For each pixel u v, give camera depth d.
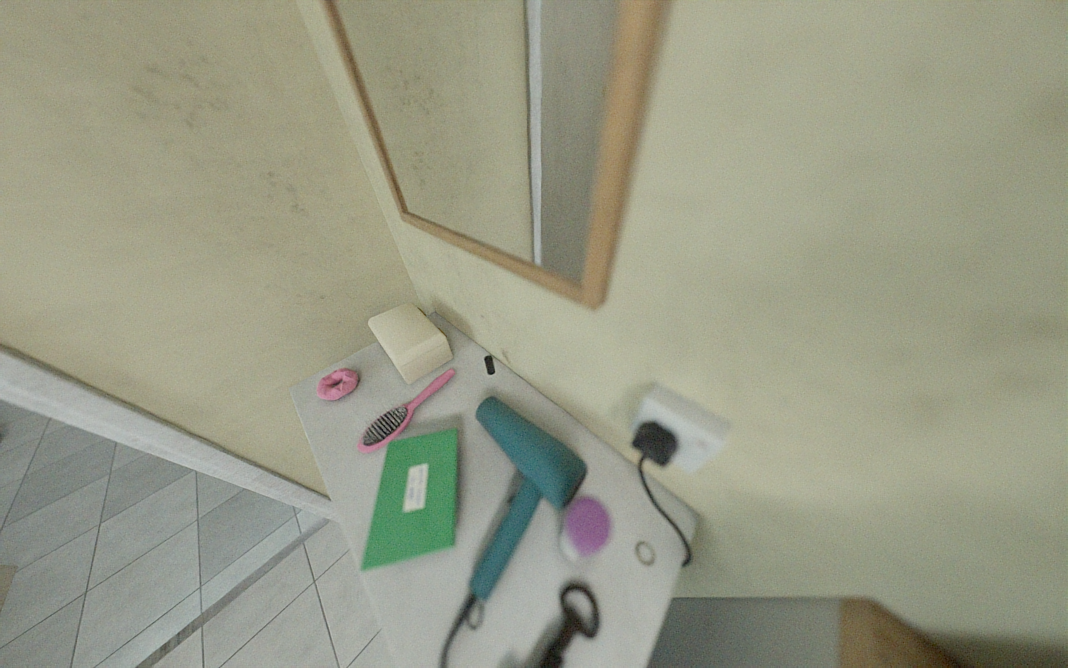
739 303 0.206
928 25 0.105
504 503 0.407
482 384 0.583
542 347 0.459
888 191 0.132
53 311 0.397
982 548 0.180
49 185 0.354
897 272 0.143
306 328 0.658
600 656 0.292
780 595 0.359
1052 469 0.142
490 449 0.472
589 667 0.287
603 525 0.251
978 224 0.120
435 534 0.337
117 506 1.135
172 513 1.108
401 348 0.552
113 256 0.414
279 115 0.472
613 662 0.289
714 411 0.276
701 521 0.398
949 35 0.104
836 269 0.159
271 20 0.422
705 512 0.379
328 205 0.580
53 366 0.419
